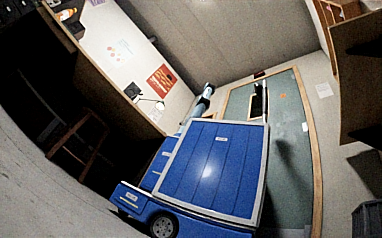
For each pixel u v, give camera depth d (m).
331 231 0.425
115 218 0.516
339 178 0.596
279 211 0.746
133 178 1.171
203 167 0.653
